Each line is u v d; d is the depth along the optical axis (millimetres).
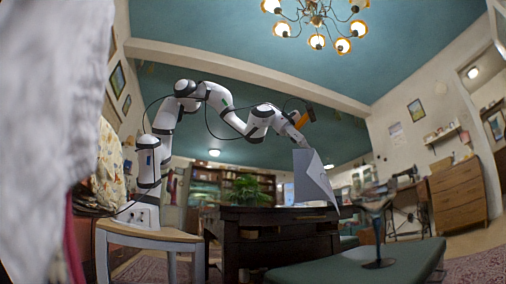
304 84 2506
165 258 1499
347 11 1556
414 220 1863
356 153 5367
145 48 1672
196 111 914
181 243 506
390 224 2211
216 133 4004
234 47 2019
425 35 1605
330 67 2317
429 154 1907
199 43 1918
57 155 104
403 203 2120
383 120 2790
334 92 2757
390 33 1714
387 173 2528
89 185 574
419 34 1620
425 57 1926
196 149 4858
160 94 2697
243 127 861
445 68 1727
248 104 3069
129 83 2095
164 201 4362
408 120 2324
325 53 2106
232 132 3971
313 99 2686
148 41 1723
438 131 1726
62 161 133
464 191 1085
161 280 869
